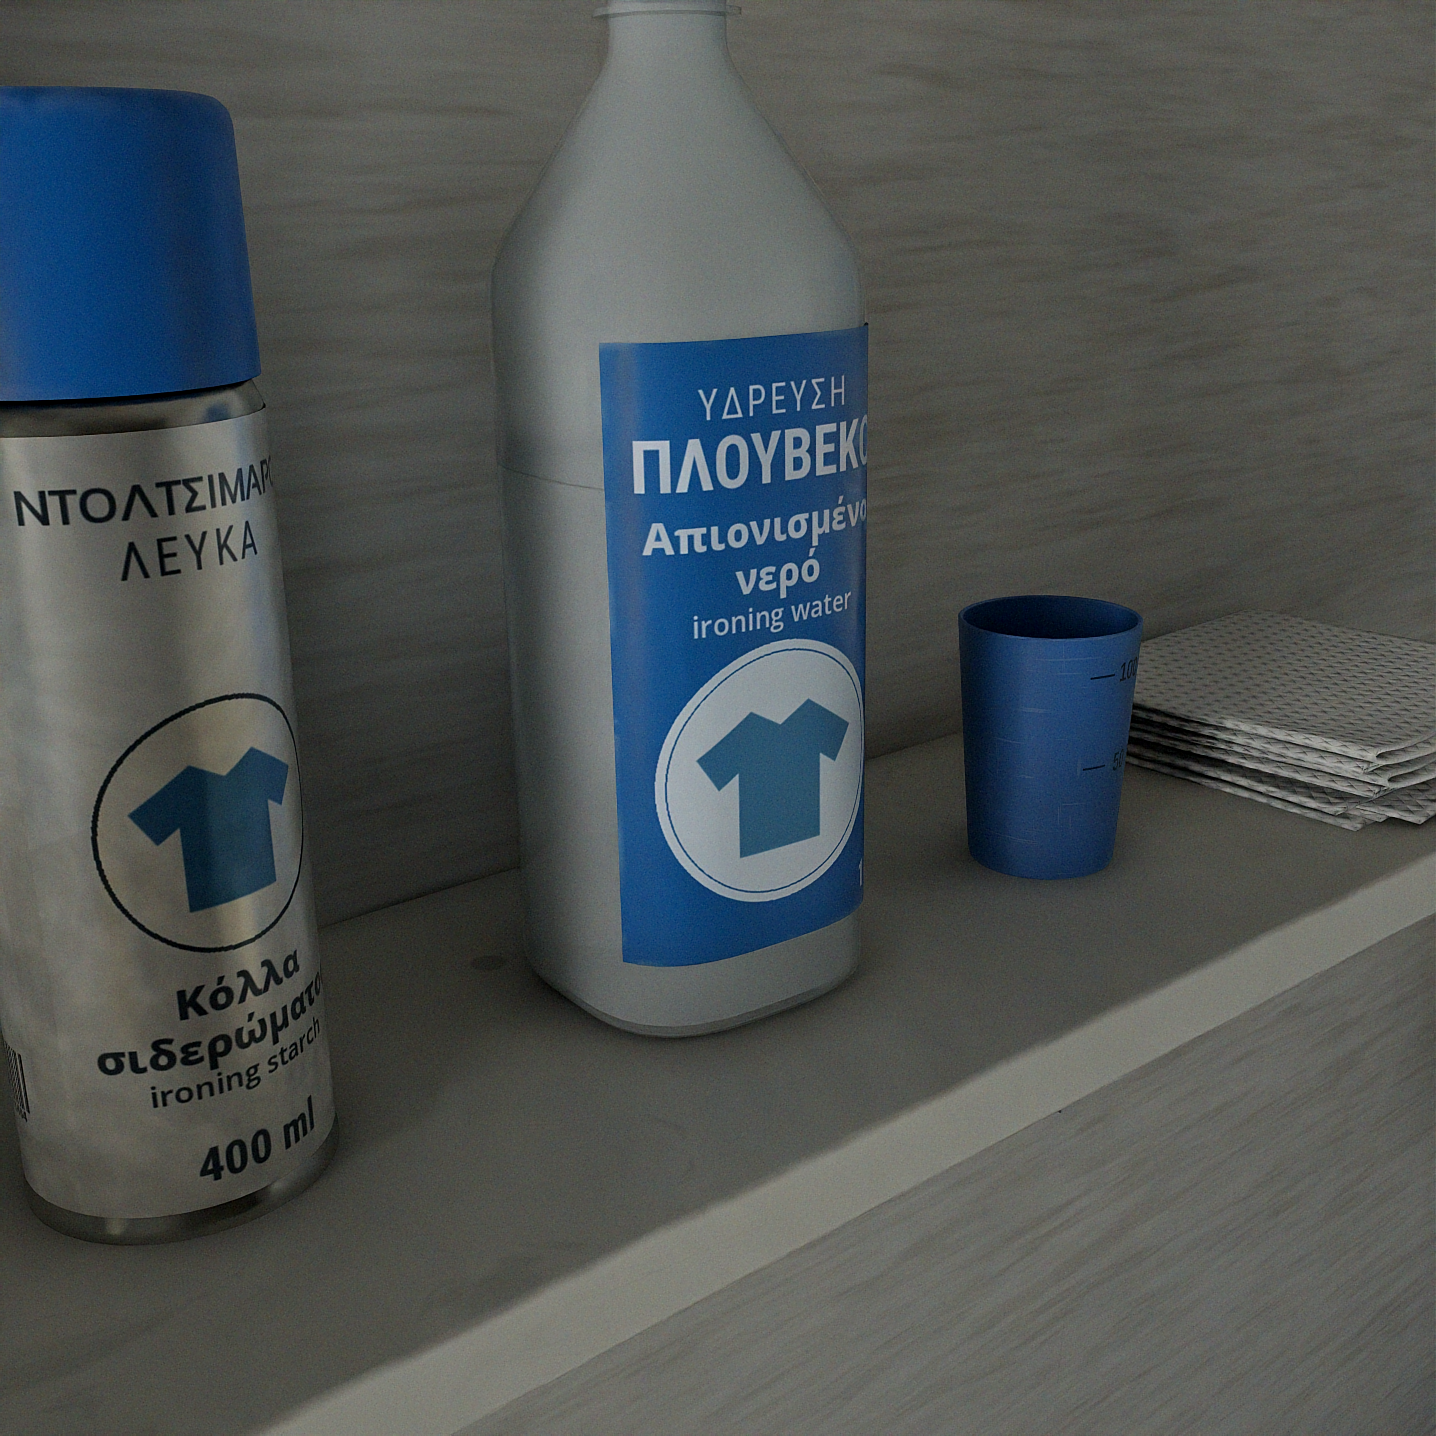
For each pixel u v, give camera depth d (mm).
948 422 597
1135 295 647
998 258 595
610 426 362
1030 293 609
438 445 469
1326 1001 872
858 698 411
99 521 292
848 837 417
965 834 533
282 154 422
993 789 495
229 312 303
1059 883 495
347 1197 347
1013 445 622
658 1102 381
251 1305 315
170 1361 300
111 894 311
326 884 477
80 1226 334
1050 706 478
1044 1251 756
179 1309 314
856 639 405
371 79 433
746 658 382
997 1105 397
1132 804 556
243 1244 333
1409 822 536
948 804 559
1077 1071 415
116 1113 325
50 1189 336
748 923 402
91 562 293
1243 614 697
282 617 329
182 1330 308
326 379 443
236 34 409
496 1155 361
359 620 465
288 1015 339
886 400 575
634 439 361
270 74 416
